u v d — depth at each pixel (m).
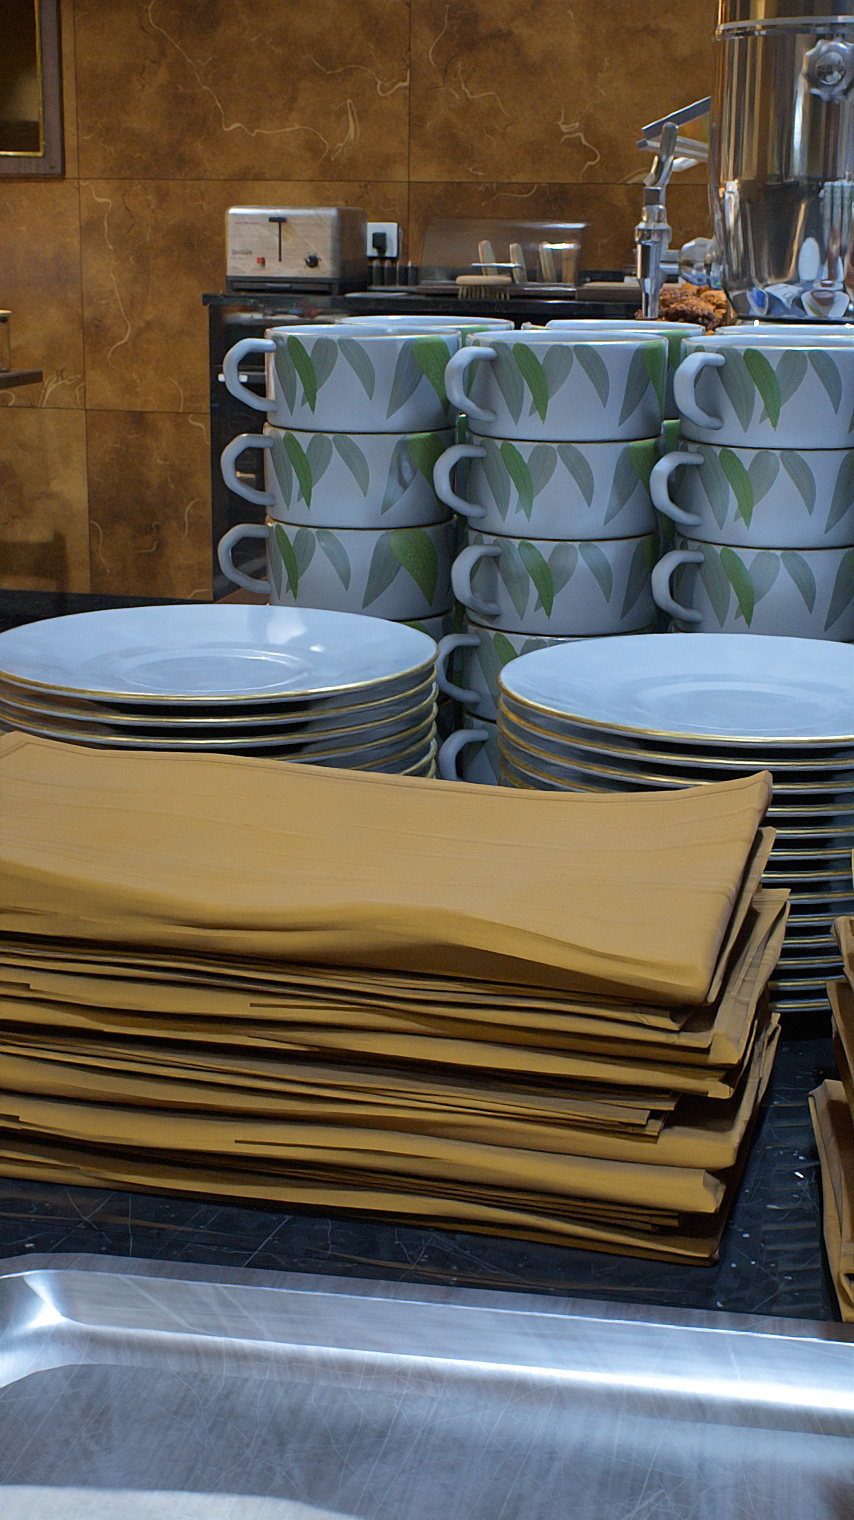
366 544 0.930
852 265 1.588
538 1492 0.463
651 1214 0.563
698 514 0.903
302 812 0.638
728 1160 0.558
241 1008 0.581
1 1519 0.451
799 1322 0.503
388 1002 0.569
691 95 5.236
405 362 0.914
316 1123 0.589
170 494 5.802
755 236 1.616
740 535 0.891
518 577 0.913
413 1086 0.574
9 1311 0.519
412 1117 0.575
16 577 5.968
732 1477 0.469
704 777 0.718
